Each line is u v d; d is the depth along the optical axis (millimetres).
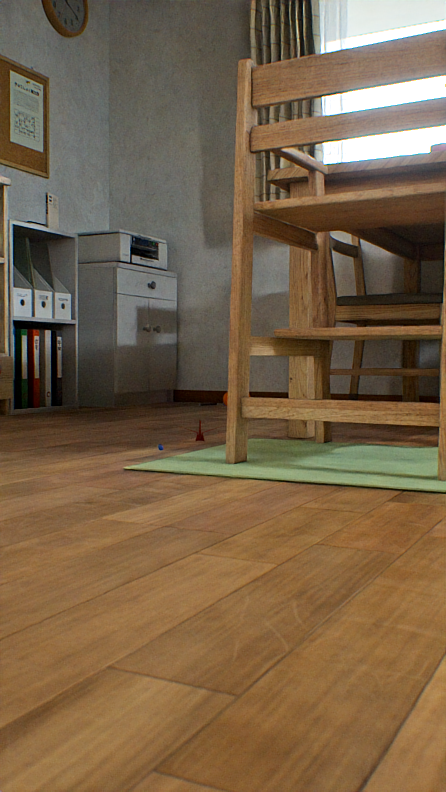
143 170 3992
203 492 1284
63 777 407
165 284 3804
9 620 653
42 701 498
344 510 1135
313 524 1038
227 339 3812
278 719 475
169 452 1827
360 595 726
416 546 917
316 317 1950
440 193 1444
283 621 654
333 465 1574
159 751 435
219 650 588
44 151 3615
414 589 745
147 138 3974
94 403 3525
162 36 3911
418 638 614
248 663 563
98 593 730
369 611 680
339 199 1533
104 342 3486
